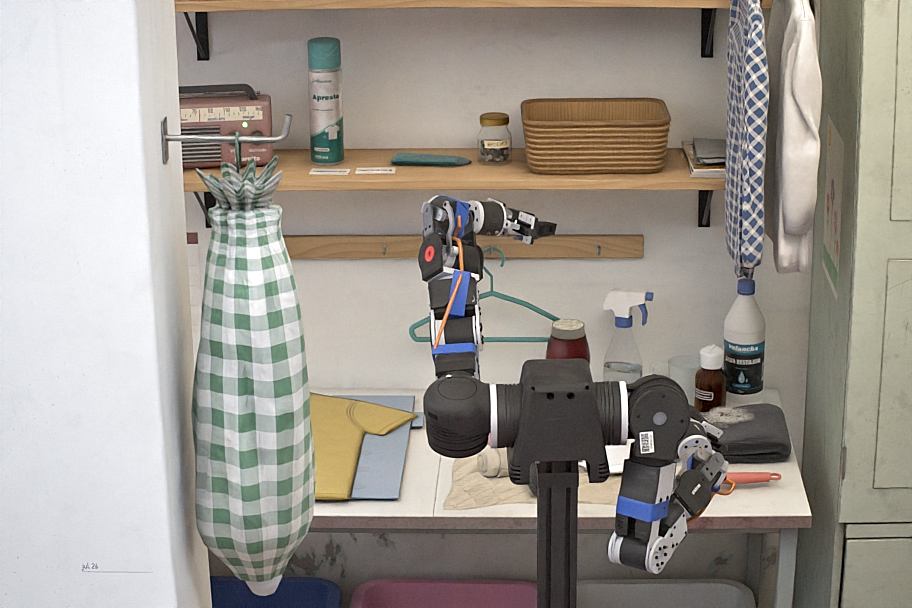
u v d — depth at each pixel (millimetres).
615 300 3877
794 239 3336
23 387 1996
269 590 2158
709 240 3912
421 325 3943
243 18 3807
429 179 3663
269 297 2004
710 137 3842
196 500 2094
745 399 3886
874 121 3284
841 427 3499
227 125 3728
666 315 3968
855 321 3405
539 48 3800
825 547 3683
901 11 3216
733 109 3463
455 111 3850
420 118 3858
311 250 3940
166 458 2023
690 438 3247
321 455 3697
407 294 3980
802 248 3338
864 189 3325
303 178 3686
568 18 3777
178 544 2085
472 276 3261
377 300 3987
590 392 2969
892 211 3332
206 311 2030
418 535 4158
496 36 3796
